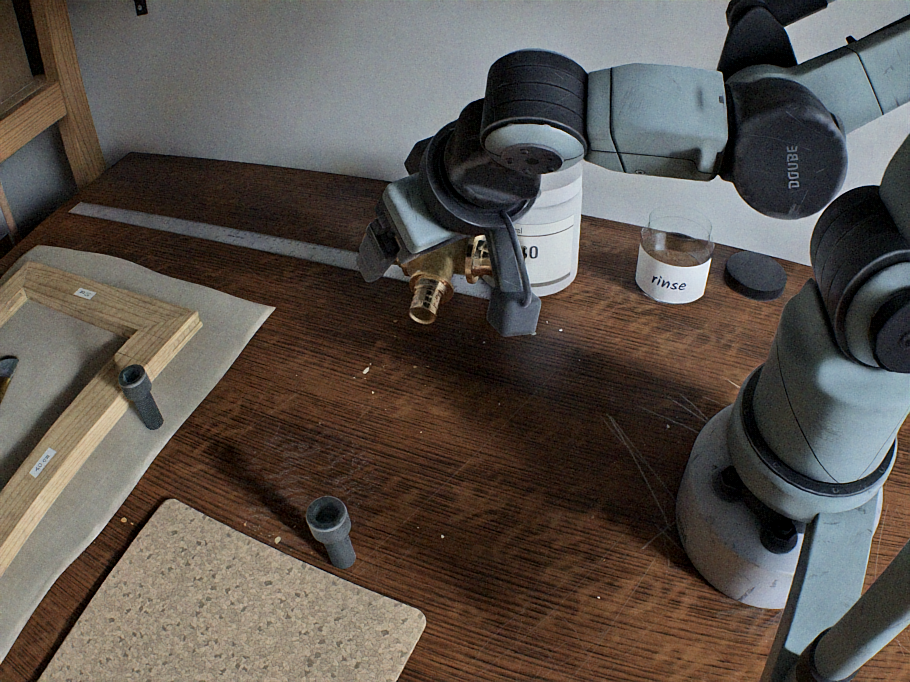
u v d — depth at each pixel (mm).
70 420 478
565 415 486
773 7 232
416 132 733
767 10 237
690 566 385
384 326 570
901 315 227
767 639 338
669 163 247
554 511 426
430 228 325
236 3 698
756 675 321
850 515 299
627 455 455
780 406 308
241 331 574
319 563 405
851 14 444
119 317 572
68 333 588
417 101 705
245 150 851
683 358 521
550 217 530
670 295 555
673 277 542
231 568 399
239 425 495
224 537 416
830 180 218
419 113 715
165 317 567
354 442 478
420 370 529
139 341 545
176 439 486
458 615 375
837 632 196
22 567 390
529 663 348
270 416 500
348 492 446
